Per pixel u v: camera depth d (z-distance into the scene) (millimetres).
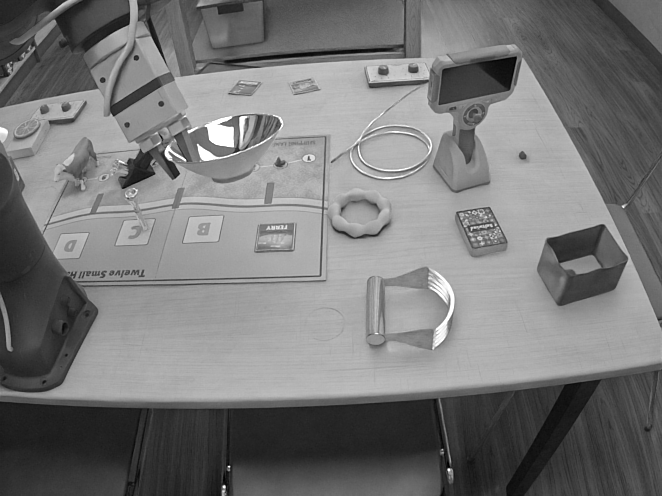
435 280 859
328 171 1047
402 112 1175
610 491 1286
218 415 1533
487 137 1102
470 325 798
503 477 1356
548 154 1059
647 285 1189
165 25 3416
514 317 802
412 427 1004
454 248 902
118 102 521
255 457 978
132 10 481
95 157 1098
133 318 838
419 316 815
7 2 409
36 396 744
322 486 937
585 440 1400
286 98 1238
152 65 511
